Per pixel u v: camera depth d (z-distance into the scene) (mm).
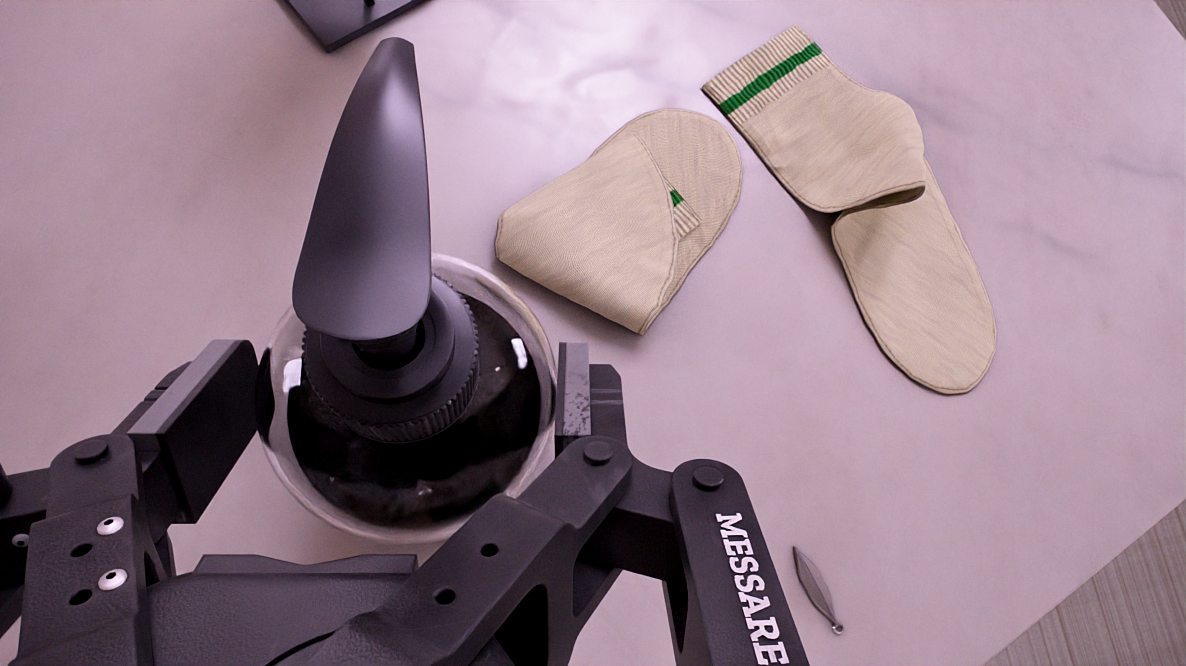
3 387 242
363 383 114
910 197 289
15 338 247
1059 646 1071
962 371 303
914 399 299
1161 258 342
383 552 248
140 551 97
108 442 121
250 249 269
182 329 257
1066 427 307
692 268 297
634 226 287
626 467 118
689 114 316
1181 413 319
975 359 306
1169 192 354
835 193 308
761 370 290
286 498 247
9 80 271
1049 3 376
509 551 94
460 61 306
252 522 243
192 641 88
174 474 129
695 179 307
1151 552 1140
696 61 327
